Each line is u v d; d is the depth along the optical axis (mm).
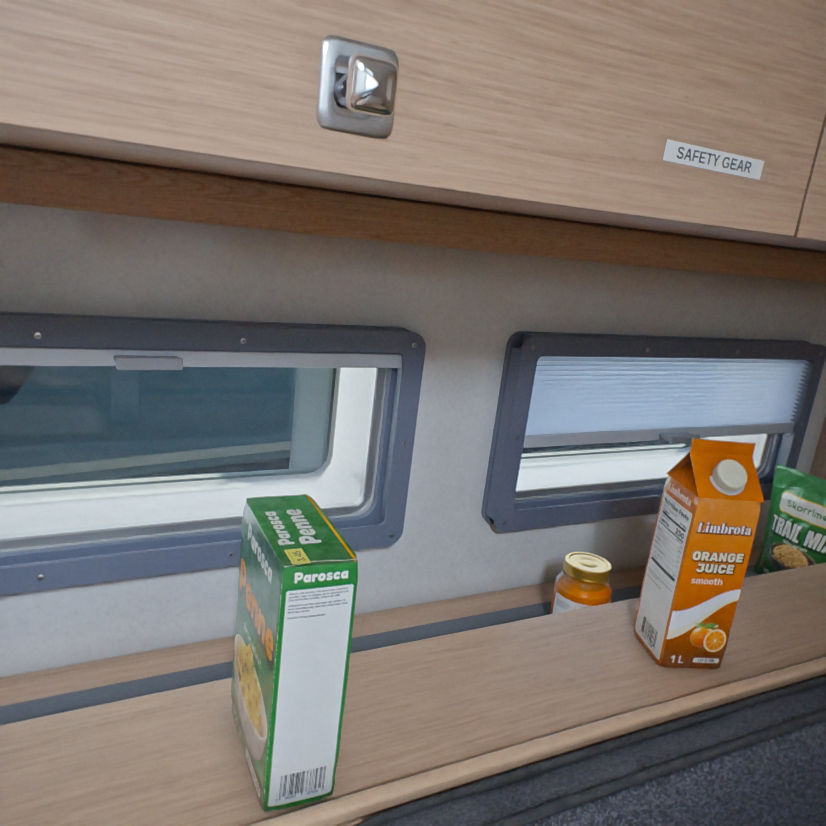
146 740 580
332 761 534
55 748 562
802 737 679
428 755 598
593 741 630
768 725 675
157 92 320
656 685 730
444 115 384
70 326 683
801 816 686
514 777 570
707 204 488
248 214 744
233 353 767
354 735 611
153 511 872
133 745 573
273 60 338
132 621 831
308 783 531
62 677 786
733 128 480
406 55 366
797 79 493
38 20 294
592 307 1015
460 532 1019
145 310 743
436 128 384
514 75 396
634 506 1119
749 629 861
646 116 445
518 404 957
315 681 507
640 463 1289
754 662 794
